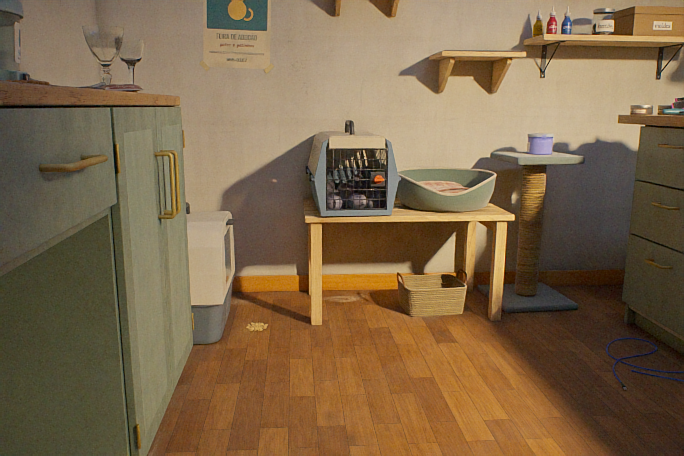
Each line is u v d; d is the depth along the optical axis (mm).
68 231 832
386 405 1544
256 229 2441
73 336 1053
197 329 1911
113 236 1033
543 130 2441
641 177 1994
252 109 2339
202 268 1869
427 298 2176
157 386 1274
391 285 2521
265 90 2328
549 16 2347
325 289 2503
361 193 2227
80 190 834
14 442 1087
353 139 1957
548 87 2406
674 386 1650
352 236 2476
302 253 2476
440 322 2140
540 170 2247
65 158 781
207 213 2072
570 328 2084
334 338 1990
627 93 2435
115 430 1096
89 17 2153
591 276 2579
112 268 1033
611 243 2567
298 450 1340
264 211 2427
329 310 2262
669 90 2445
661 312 1892
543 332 2047
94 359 1064
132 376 1089
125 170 1055
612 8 2210
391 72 2348
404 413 1504
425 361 1812
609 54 2396
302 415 1493
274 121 2355
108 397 1081
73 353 1059
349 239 2478
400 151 2417
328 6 2280
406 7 2301
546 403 1556
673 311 1831
